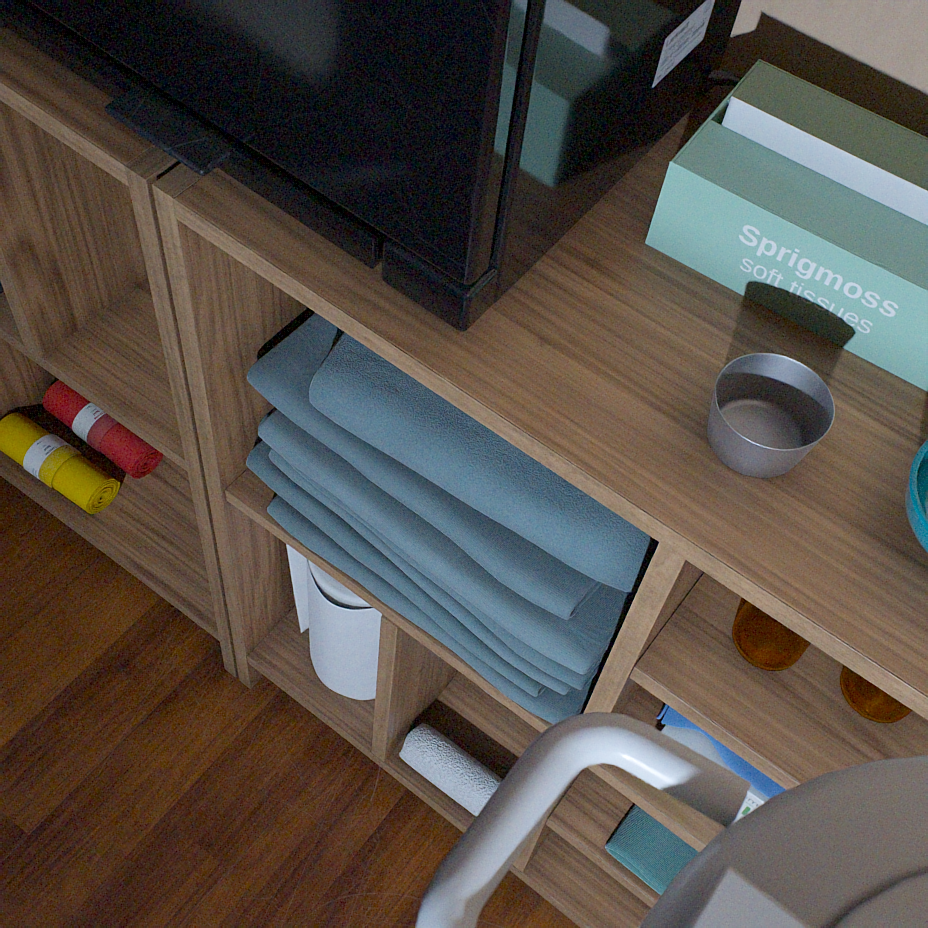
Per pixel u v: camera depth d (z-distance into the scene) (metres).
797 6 0.816
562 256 0.788
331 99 0.657
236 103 0.714
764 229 0.739
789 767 0.800
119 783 1.377
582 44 0.631
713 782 0.268
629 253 0.795
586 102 0.681
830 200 0.737
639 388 0.736
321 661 1.314
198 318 0.885
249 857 1.347
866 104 0.832
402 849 1.367
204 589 1.412
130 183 0.802
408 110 0.624
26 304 1.079
